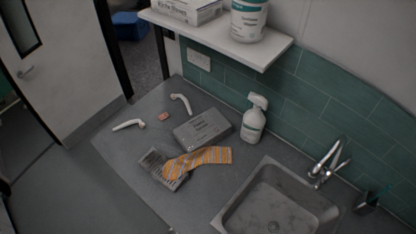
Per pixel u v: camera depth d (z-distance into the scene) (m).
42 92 1.459
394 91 0.506
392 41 0.430
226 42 0.619
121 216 1.639
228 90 1.058
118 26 2.968
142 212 1.672
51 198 1.670
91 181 1.811
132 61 2.823
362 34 0.487
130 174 0.904
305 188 0.886
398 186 0.657
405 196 0.647
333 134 0.779
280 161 0.946
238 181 0.893
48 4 1.120
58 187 1.745
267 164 0.944
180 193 0.861
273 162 0.942
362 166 0.756
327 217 0.866
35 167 1.849
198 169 0.925
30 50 1.193
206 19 0.677
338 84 0.640
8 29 0.955
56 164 1.890
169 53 1.200
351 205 0.803
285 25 0.648
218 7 0.685
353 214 0.777
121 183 1.817
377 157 0.676
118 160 0.943
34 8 1.046
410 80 0.445
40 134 2.103
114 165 0.927
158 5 0.720
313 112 0.788
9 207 1.533
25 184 1.719
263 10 0.535
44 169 1.845
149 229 1.589
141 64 2.777
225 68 0.971
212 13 0.681
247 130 0.938
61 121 1.762
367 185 0.788
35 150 1.973
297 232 0.914
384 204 0.763
